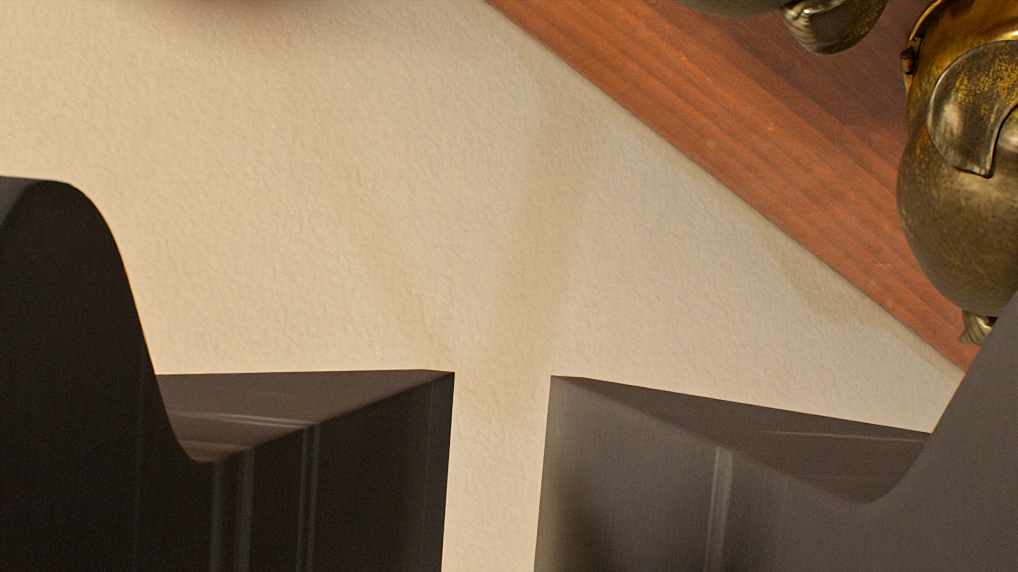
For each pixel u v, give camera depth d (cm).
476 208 66.3
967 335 61.1
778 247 74.1
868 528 5.4
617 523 8.9
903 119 64.5
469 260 65.4
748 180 68.3
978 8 59.3
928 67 59.3
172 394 7.8
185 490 5.4
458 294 64.7
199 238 59.7
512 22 69.8
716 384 70.1
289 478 6.7
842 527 5.7
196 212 59.9
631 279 69.3
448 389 10.7
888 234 68.7
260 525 6.3
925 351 77.1
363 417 8.1
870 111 64.6
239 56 62.6
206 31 62.2
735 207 73.4
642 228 70.4
